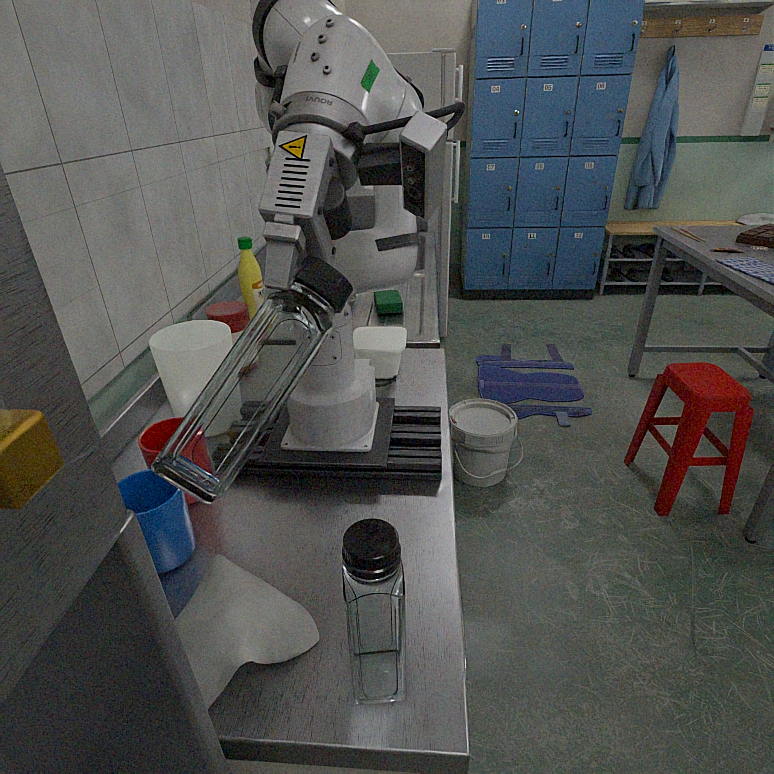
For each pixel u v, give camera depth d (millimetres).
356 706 450
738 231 2149
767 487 1526
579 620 1406
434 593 550
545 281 3514
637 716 1183
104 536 231
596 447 2090
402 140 349
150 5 952
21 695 325
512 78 3046
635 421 2245
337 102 368
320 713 445
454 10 3154
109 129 836
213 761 355
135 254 918
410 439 753
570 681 1260
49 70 700
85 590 266
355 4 3177
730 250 1873
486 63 2918
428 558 593
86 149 781
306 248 384
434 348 1123
